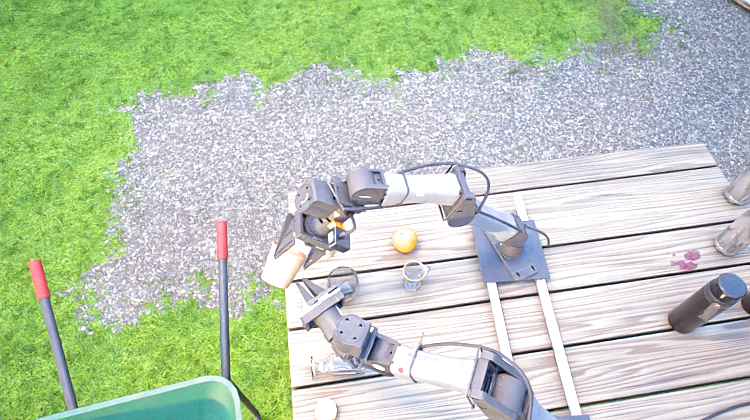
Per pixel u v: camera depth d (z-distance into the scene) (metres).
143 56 2.990
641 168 2.047
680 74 2.986
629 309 1.410
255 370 2.043
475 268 1.469
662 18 3.255
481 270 1.435
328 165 2.591
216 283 2.239
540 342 1.357
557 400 1.279
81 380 2.011
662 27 3.208
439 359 0.974
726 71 3.006
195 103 2.800
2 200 2.447
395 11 3.247
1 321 2.132
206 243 2.343
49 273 2.251
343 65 2.978
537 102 2.848
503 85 2.913
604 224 1.555
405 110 2.799
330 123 2.740
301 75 2.929
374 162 2.606
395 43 3.087
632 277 1.462
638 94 2.894
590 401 1.280
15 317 2.142
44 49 3.007
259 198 2.478
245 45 3.055
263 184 2.522
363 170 1.043
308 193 1.028
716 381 1.317
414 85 2.902
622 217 1.569
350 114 2.777
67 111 2.754
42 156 2.591
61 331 2.114
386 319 1.383
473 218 1.175
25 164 2.562
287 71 2.944
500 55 3.046
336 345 1.015
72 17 3.163
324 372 1.306
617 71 2.990
